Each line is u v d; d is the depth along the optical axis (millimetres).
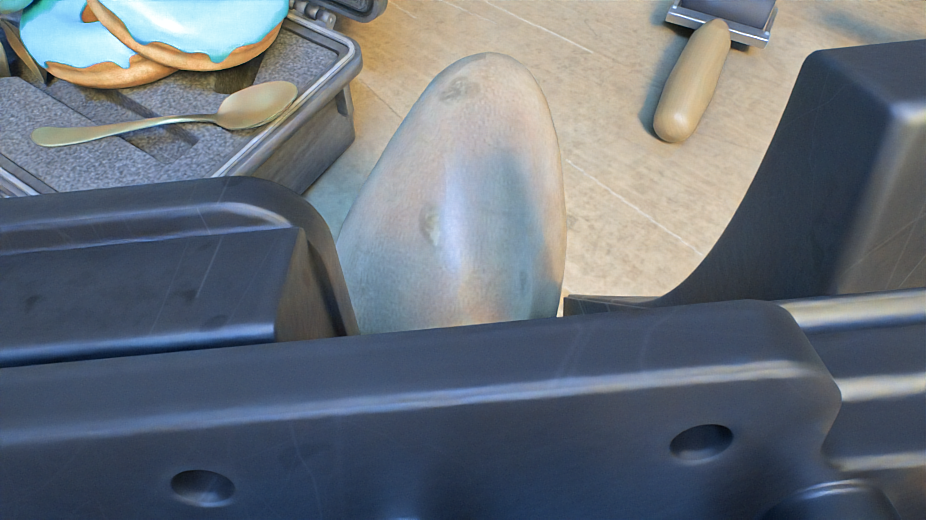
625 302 98
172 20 278
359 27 468
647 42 455
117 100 343
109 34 302
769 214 51
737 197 377
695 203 375
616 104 421
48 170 301
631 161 393
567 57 447
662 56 446
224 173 295
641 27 464
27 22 315
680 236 362
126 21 275
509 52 451
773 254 51
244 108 312
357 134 409
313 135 354
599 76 436
